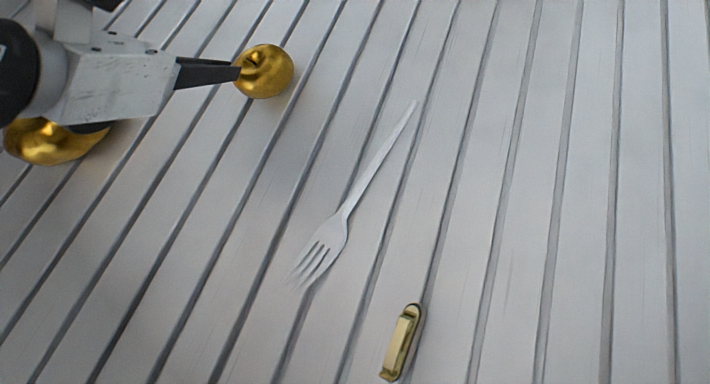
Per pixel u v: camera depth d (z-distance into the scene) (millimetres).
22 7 658
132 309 417
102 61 319
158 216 460
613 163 472
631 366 362
